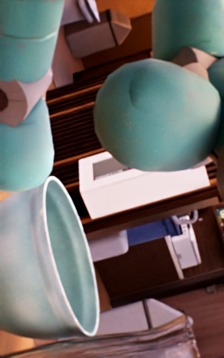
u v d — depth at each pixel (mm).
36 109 186
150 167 142
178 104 135
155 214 3399
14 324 598
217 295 5975
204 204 3378
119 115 137
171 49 175
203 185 3321
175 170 153
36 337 614
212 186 3350
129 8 8916
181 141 137
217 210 6535
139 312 4036
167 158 139
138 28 9079
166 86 134
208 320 5782
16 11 160
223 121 151
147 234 4023
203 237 6505
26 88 176
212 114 147
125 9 8921
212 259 6229
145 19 8989
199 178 3294
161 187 3314
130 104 136
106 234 3461
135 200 3354
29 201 600
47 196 687
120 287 6192
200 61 167
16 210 598
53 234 719
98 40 8403
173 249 5953
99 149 3921
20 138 185
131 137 137
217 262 6177
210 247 6364
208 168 3438
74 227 718
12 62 170
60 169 3898
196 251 6058
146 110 134
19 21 162
